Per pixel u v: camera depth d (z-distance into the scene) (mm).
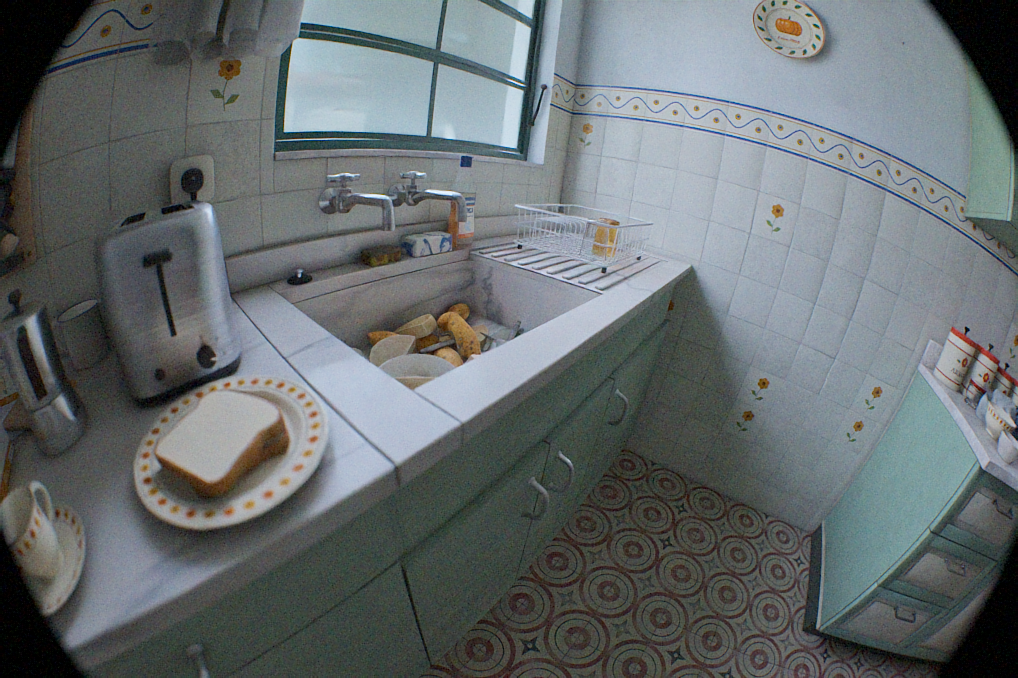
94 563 105
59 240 240
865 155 669
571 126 1276
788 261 969
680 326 1289
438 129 925
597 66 1118
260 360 380
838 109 671
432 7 698
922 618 351
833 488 1018
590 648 792
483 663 738
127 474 186
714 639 776
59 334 264
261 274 588
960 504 318
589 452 939
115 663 75
